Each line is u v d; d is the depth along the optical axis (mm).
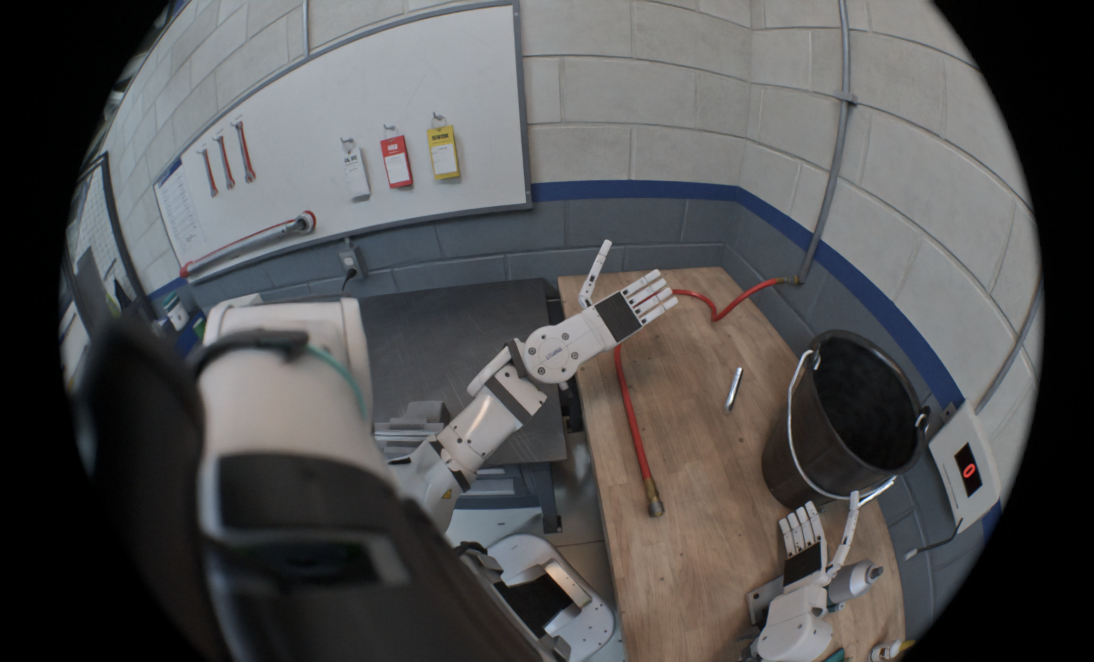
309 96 539
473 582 88
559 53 614
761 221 806
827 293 570
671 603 314
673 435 574
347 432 96
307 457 65
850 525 212
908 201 273
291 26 371
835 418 451
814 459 312
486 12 502
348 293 223
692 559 371
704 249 1040
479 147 745
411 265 979
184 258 697
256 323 100
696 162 831
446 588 66
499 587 331
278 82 470
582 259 1030
